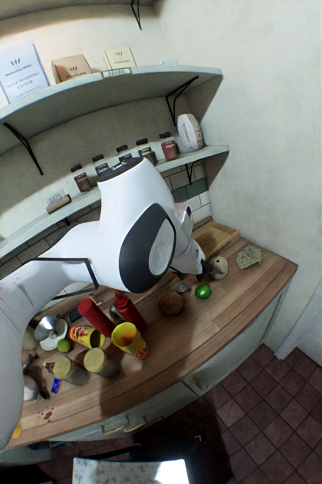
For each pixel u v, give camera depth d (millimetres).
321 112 222
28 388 352
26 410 346
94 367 375
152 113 562
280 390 700
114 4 257
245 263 611
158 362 439
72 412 343
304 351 797
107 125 517
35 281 171
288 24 134
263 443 484
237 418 676
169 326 533
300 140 322
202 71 340
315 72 171
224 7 187
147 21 335
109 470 267
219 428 662
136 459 475
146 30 359
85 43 319
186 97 580
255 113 392
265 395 721
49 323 640
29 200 503
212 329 472
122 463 286
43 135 434
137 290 181
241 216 736
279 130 362
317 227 406
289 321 698
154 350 476
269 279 533
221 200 807
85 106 390
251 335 641
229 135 541
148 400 410
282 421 539
